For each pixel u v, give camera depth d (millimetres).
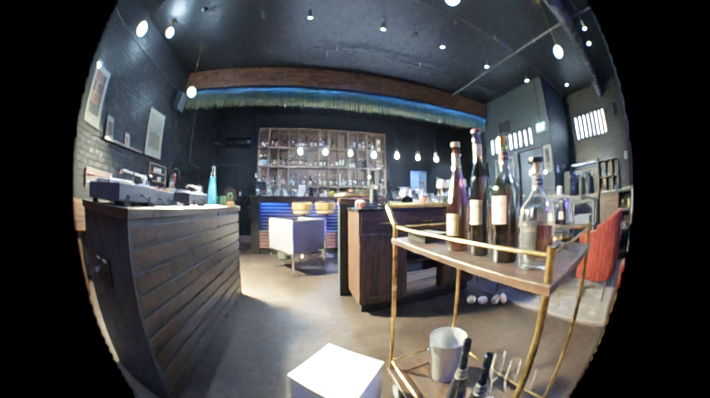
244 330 1502
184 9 2202
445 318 1743
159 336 588
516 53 3204
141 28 1247
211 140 6010
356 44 3967
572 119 3948
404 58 4358
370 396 722
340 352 921
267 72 4506
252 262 3635
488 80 4695
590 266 966
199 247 1278
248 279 2751
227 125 6819
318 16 3182
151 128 2749
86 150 851
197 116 4842
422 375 850
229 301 1774
